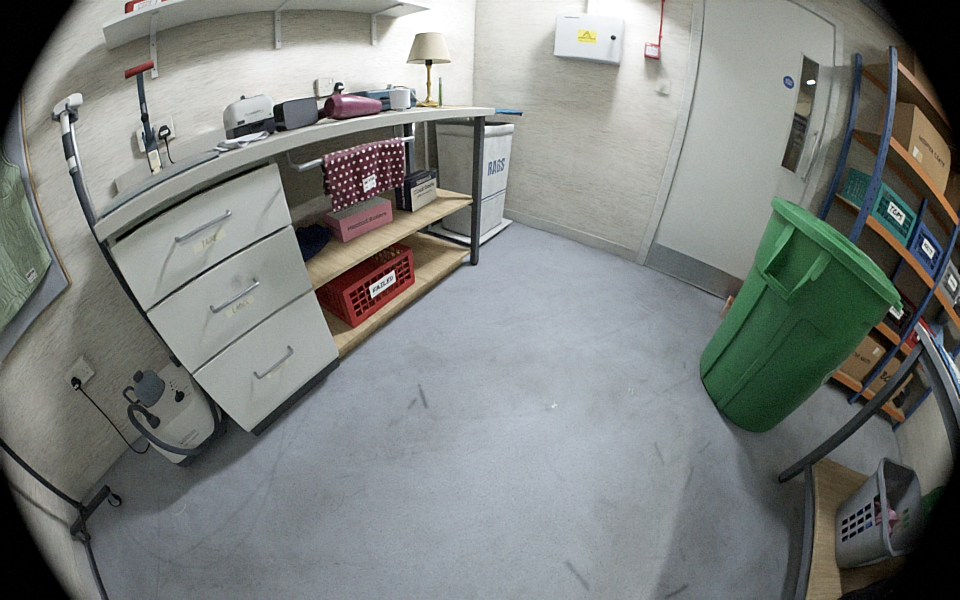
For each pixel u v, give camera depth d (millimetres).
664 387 1081
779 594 279
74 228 297
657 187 1537
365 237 1123
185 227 420
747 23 622
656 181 1521
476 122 1225
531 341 1284
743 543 509
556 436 932
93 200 345
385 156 757
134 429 618
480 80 1746
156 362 731
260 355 713
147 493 484
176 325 458
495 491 782
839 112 512
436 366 1158
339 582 513
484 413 1002
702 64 956
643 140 1430
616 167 1624
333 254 1016
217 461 706
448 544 648
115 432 521
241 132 591
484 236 1967
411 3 856
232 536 522
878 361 626
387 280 1230
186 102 527
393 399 1025
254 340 682
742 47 740
